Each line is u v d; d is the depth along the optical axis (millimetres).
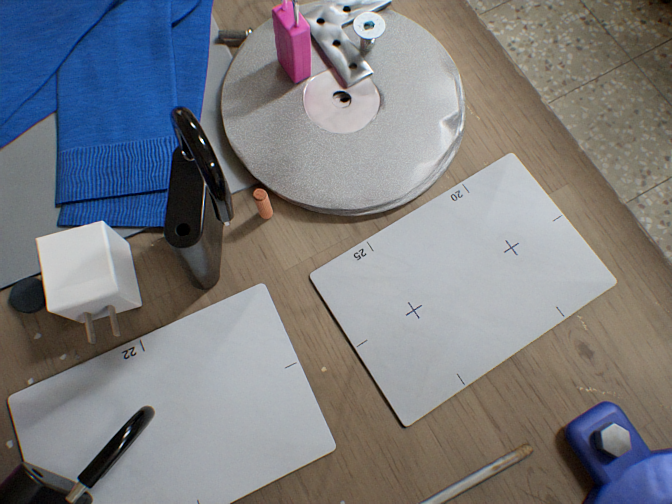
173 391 294
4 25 362
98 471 240
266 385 296
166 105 344
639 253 323
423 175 328
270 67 349
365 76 346
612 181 1260
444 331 305
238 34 361
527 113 352
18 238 320
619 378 300
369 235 325
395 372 298
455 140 340
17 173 333
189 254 248
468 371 299
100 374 297
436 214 328
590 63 1361
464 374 298
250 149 330
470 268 317
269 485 282
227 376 297
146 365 299
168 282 315
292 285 315
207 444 286
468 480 278
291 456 284
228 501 278
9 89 347
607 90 1337
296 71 332
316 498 280
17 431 287
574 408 295
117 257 287
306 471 284
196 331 305
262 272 318
